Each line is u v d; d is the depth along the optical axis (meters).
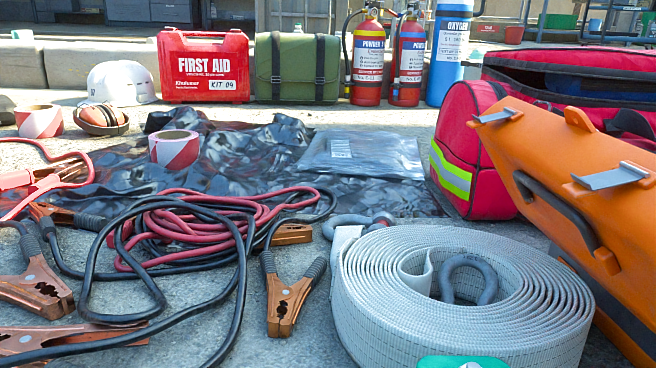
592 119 0.736
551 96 0.746
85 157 0.989
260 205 0.786
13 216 0.763
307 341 0.518
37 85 1.888
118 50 1.859
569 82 0.770
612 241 0.375
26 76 1.873
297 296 0.563
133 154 1.109
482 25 6.812
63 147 1.164
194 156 1.044
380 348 0.448
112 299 0.577
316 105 1.809
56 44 1.906
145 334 0.477
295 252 0.707
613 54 0.714
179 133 1.087
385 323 0.435
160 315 0.551
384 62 1.917
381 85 1.825
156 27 6.986
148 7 6.830
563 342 0.429
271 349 0.504
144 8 6.833
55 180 0.893
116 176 0.911
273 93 1.750
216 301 0.559
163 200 0.730
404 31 1.746
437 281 0.569
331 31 5.514
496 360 0.372
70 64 1.865
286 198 0.879
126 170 0.927
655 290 0.349
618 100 0.735
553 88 0.825
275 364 0.483
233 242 0.652
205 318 0.549
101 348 0.451
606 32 5.075
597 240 0.397
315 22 5.465
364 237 0.599
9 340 0.462
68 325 0.492
